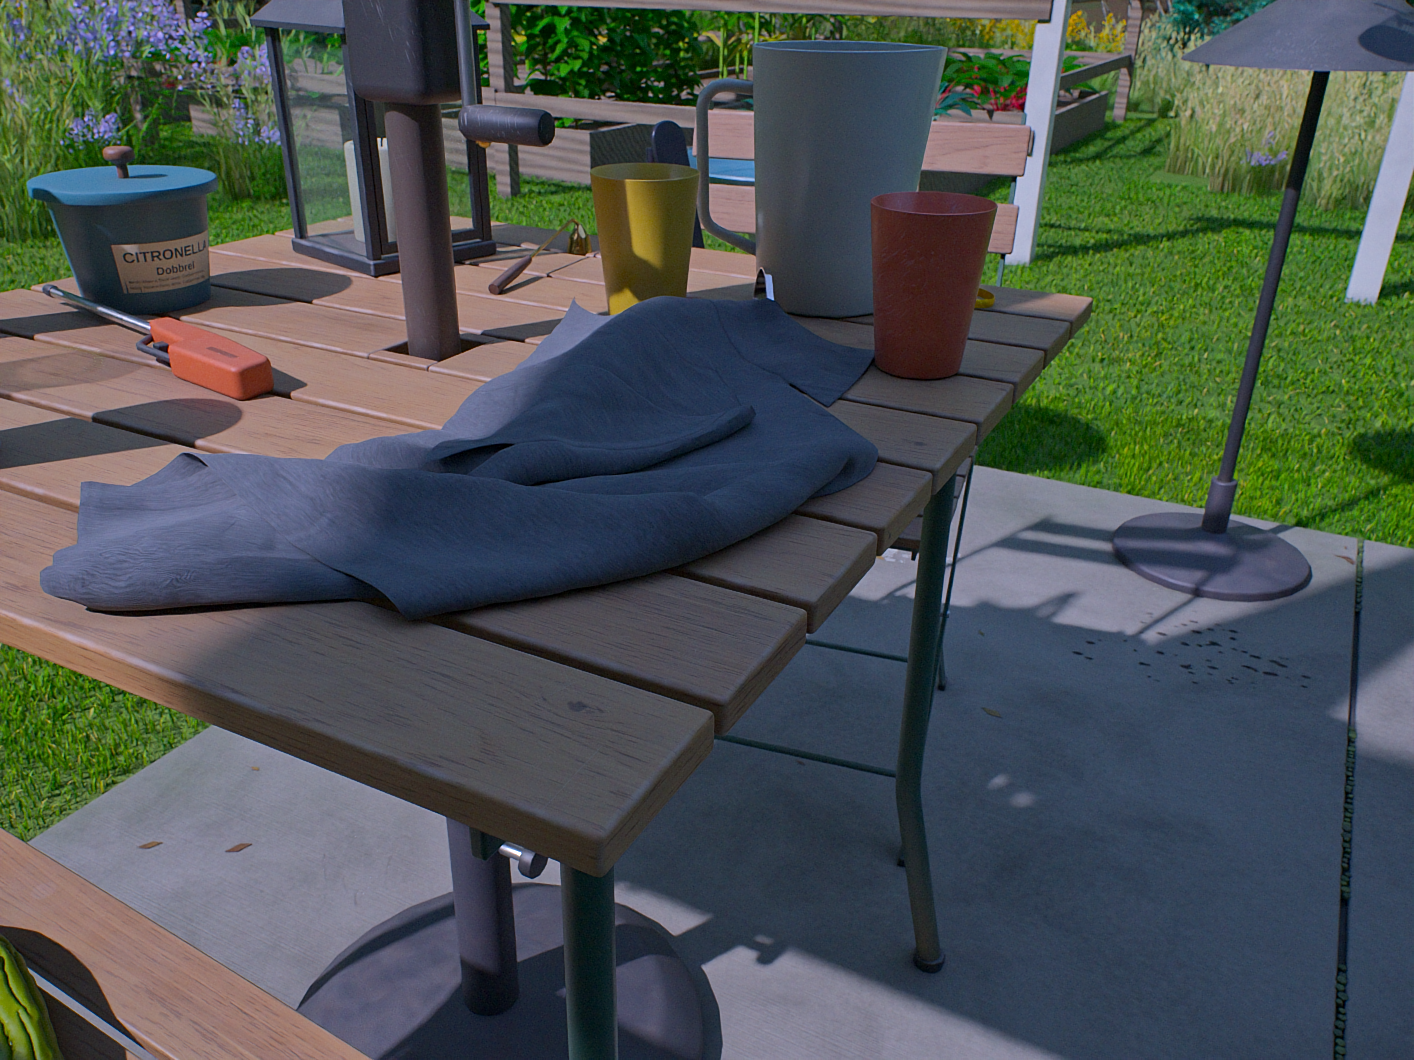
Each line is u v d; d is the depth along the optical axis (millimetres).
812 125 875
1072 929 1340
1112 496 2447
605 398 668
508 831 398
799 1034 1202
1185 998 1254
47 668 1799
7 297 962
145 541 512
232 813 1502
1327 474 2566
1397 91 7506
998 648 1890
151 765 1590
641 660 474
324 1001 1167
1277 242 1932
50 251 4356
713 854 1442
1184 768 1613
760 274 910
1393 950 1323
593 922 564
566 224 1115
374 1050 1106
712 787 1559
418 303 831
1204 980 1277
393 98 762
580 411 648
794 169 897
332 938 1313
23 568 539
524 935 1232
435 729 430
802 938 1320
